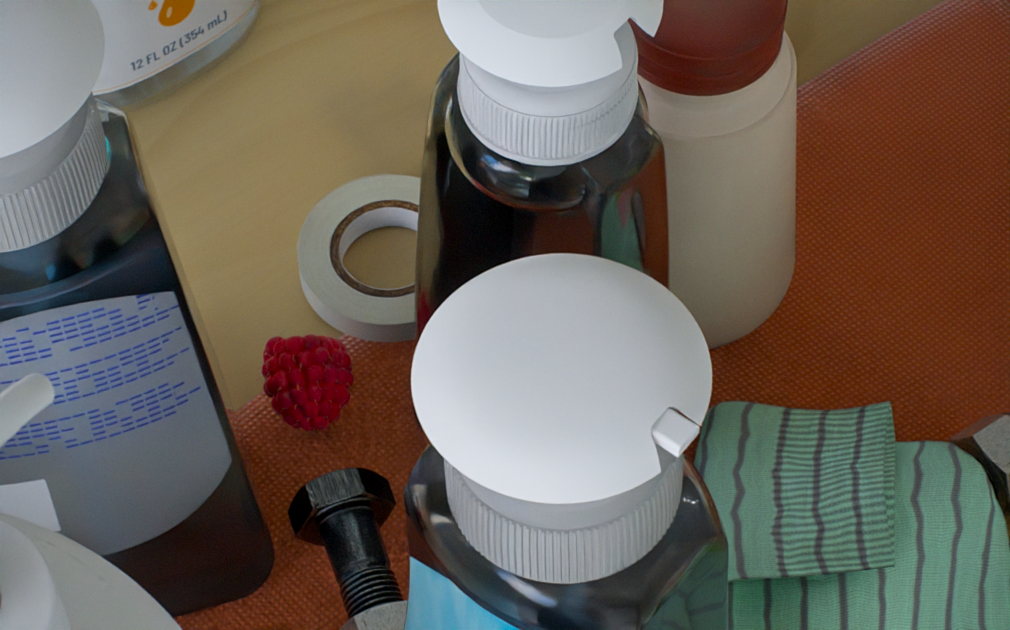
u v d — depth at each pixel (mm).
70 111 428
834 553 556
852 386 616
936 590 565
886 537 555
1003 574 572
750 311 614
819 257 636
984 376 617
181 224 643
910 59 670
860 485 569
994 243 638
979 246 638
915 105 662
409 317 616
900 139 656
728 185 569
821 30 677
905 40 674
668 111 555
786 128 570
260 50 673
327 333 625
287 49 673
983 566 569
